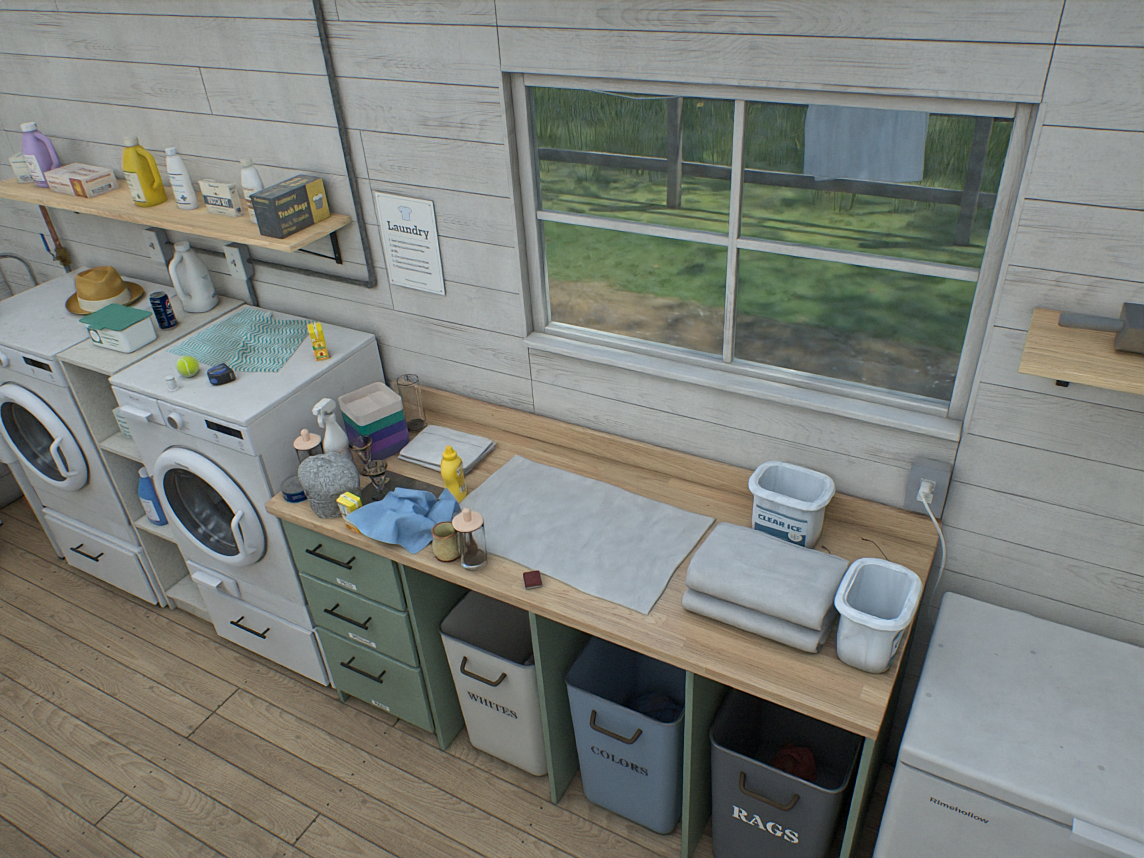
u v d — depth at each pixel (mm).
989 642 2028
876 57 1703
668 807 2480
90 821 2729
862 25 1686
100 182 2941
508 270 2442
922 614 2362
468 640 2733
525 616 3044
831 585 1923
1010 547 2123
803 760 2665
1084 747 1786
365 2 2211
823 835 2176
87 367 2774
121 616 3480
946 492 2130
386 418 2608
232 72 2563
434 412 2879
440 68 2204
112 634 3399
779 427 2271
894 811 1937
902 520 2206
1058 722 1839
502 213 2348
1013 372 1895
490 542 2313
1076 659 1973
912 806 1897
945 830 1886
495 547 2293
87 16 2741
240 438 2476
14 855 2648
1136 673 1931
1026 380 1890
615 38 1940
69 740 2991
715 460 2435
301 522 2466
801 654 1942
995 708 1877
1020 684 1925
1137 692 1890
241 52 2504
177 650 3309
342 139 2461
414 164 2408
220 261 3064
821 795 2077
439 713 2775
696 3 1816
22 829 2719
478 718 2726
